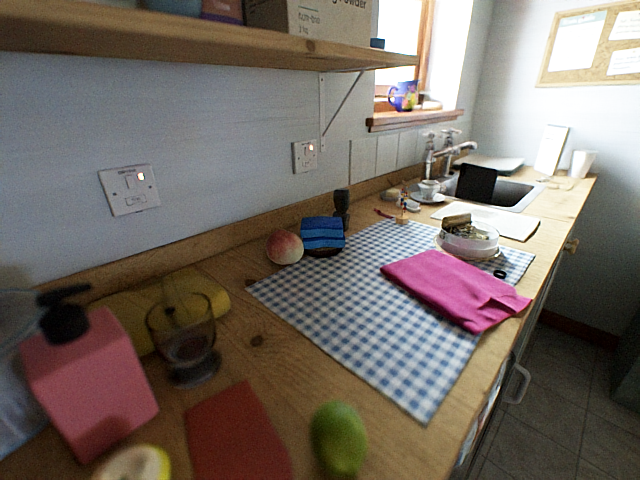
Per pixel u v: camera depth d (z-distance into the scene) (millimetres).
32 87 428
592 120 1317
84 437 289
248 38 396
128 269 577
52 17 265
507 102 1516
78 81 461
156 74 532
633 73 1179
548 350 1547
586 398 1300
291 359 419
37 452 313
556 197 1050
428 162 1171
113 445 318
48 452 313
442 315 490
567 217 879
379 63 637
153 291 532
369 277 604
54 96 447
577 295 1574
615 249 1405
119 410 309
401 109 1236
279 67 674
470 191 1168
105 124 501
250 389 373
